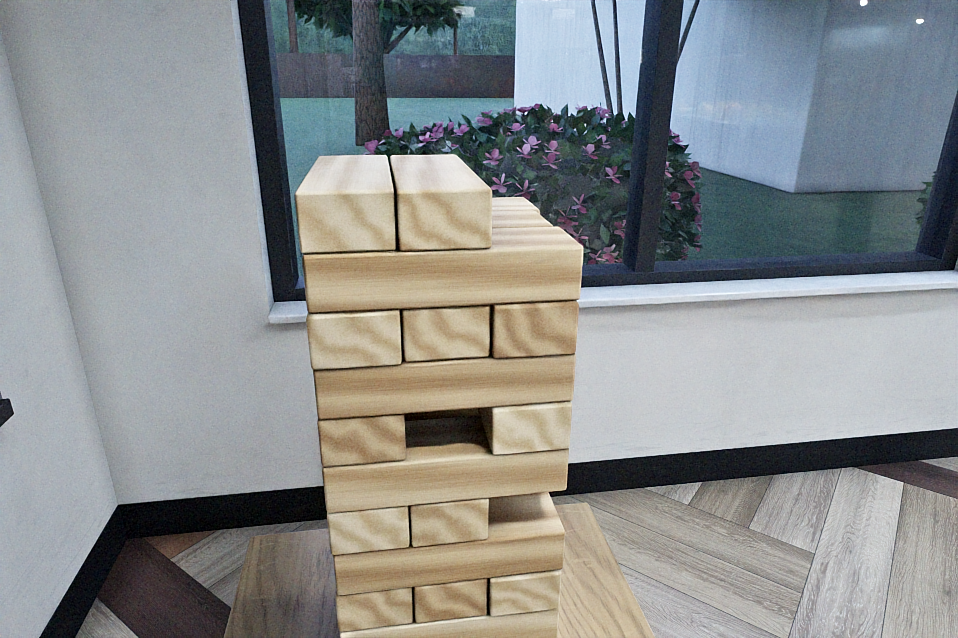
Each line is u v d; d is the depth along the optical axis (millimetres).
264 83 1276
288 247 1402
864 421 1771
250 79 1269
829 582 1406
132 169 1234
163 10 1147
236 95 1217
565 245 477
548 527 580
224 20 1168
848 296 1612
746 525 1583
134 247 1287
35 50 1137
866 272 1671
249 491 1535
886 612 1328
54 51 1143
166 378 1398
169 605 1335
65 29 1133
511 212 591
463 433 562
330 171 522
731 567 1447
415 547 555
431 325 481
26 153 1181
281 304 1423
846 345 1666
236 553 1480
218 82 1204
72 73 1160
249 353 1408
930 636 1272
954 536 1550
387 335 474
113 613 1314
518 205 622
